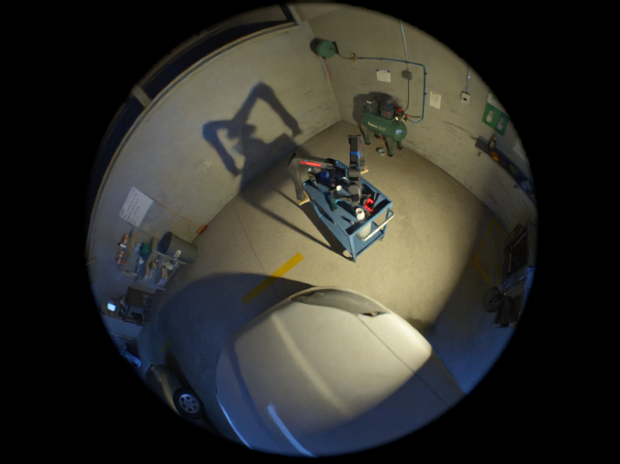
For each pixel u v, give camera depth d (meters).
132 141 1.006
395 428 0.256
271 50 1.310
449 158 1.546
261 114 2.152
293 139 2.869
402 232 1.679
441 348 0.958
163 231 2.314
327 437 0.326
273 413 0.507
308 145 2.937
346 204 1.150
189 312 2.160
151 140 1.261
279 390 0.614
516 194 0.701
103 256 1.257
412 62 0.859
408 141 2.048
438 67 0.658
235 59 1.185
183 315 2.178
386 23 0.507
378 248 1.704
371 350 0.632
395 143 2.288
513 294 0.539
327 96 2.474
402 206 1.807
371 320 0.738
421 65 0.792
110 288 1.568
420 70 0.883
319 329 0.803
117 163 0.895
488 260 1.086
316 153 2.739
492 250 1.095
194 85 1.159
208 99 1.464
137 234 1.846
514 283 0.578
